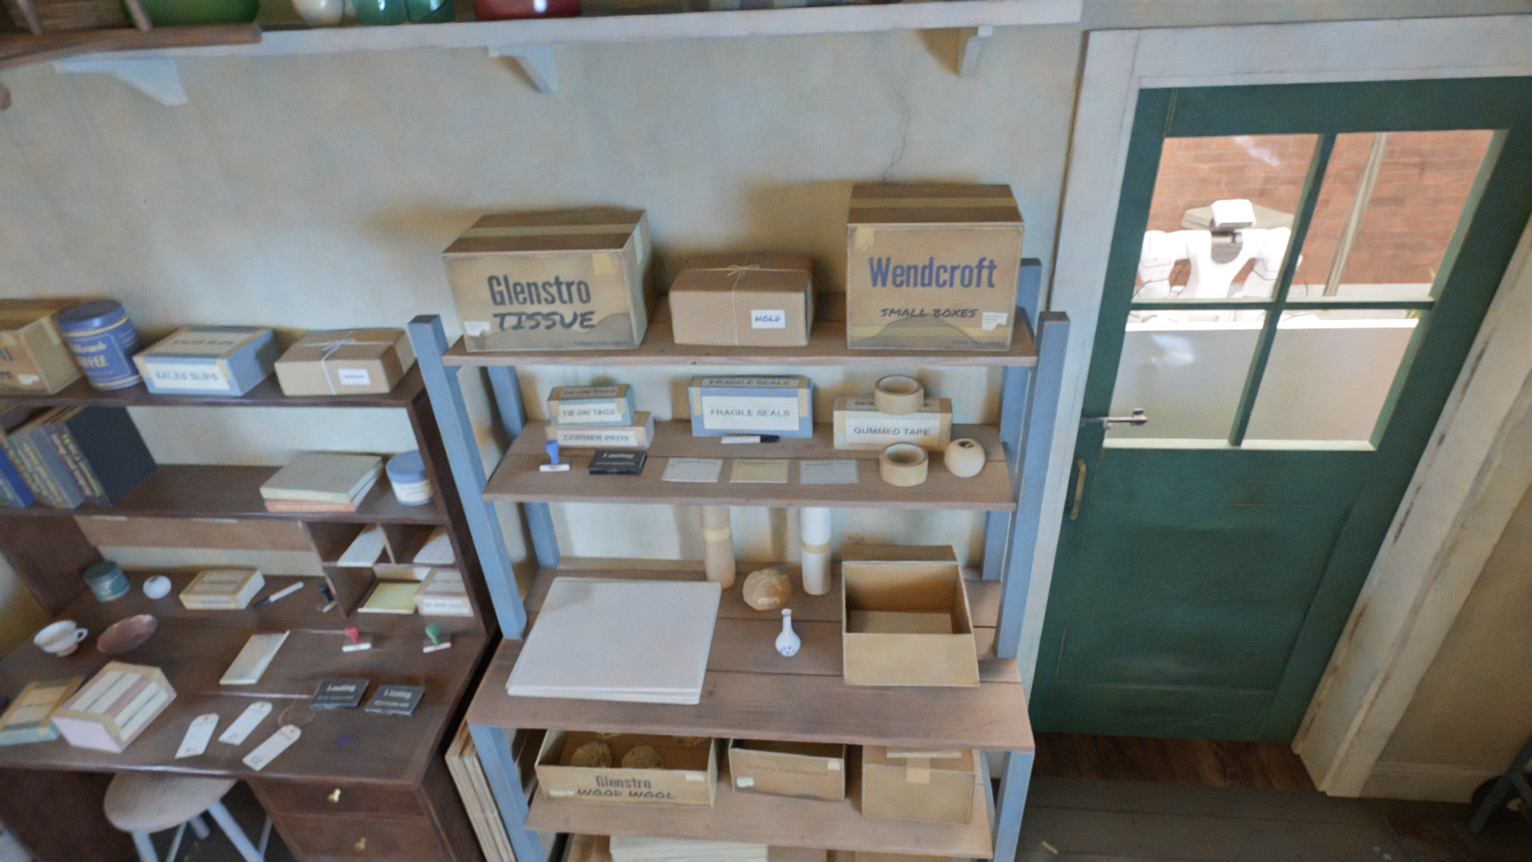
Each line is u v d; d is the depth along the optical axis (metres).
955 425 1.872
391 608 2.207
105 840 2.372
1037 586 2.104
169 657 2.106
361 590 2.252
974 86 1.501
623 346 1.544
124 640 2.165
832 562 2.144
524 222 1.598
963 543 2.070
